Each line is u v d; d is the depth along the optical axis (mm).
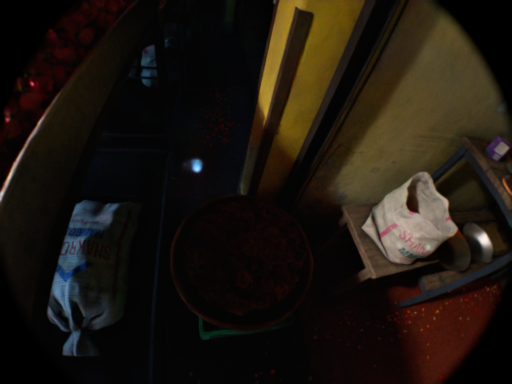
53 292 748
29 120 233
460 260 1087
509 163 742
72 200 283
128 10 435
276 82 623
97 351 793
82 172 310
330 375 952
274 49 647
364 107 702
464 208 1505
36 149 210
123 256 1005
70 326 752
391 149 883
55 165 244
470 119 786
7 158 202
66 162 266
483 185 1258
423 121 776
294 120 714
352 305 1162
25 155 186
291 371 938
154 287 841
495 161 774
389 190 1143
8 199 169
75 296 742
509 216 668
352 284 925
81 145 302
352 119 737
